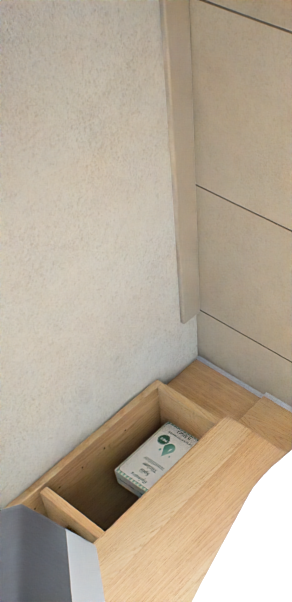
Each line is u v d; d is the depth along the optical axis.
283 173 1.194
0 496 1.348
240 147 1.222
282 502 0.140
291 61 1.057
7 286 1.098
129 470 1.555
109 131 1.119
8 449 1.297
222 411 1.602
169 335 1.566
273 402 1.606
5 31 0.899
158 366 1.592
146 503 1.340
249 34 1.077
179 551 1.274
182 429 1.636
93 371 1.394
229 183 1.291
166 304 1.494
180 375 1.675
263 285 1.402
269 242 1.316
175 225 1.373
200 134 1.266
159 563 1.257
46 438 1.376
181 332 1.603
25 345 1.196
